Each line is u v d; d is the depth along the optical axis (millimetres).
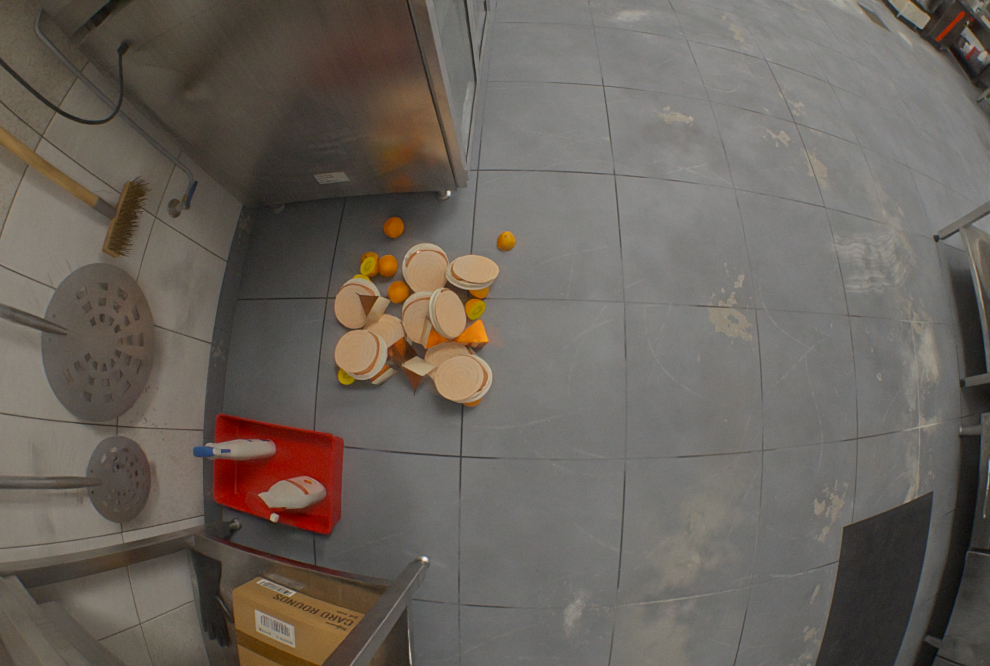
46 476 314
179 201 739
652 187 1102
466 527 917
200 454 677
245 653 539
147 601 517
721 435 951
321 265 1067
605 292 1036
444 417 975
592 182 1107
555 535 910
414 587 732
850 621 783
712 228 1074
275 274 1065
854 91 1256
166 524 671
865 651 738
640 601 864
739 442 946
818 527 880
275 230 1097
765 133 1160
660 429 960
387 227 1028
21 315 282
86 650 173
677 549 892
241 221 1033
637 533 905
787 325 1010
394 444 962
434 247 999
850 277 1040
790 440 941
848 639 767
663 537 900
